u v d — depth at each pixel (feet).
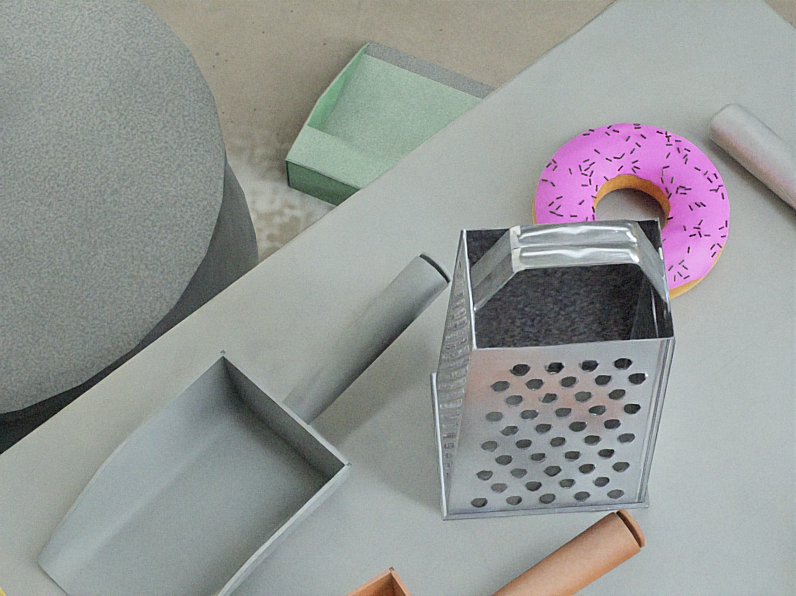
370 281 3.487
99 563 3.256
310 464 3.332
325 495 3.191
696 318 3.459
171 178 4.304
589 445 3.057
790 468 3.340
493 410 2.932
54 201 4.265
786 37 3.708
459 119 3.630
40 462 3.339
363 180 6.480
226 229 4.624
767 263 3.505
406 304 3.274
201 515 3.292
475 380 2.834
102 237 4.236
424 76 6.871
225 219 4.632
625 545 3.090
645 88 3.659
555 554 3.104
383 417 3.376
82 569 3.251
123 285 4.193
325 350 3.429
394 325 3.272
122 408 3.382
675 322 3.455
